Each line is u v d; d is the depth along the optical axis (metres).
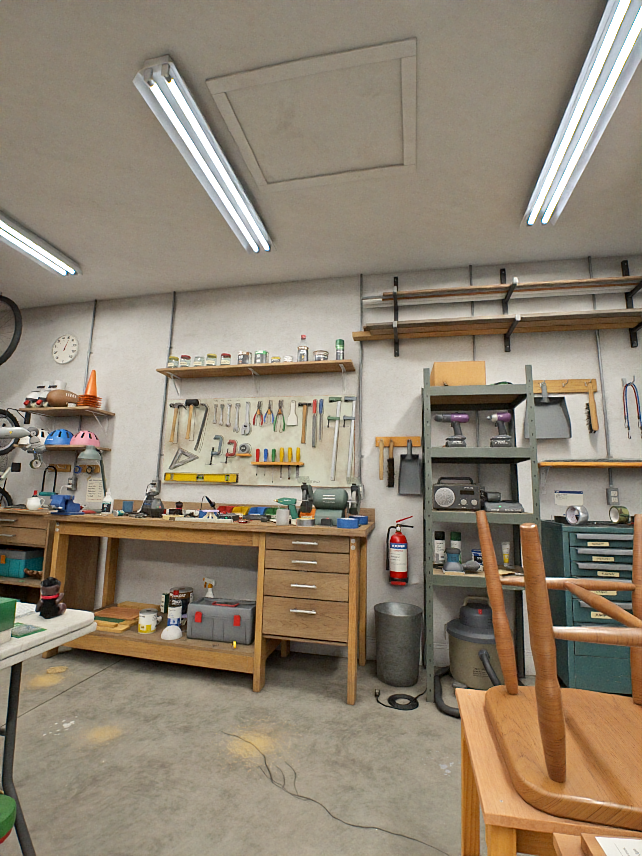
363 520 2.480
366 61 1.511
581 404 2.623
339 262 2.931
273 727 1.829
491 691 0.921
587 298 2.720
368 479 2.837
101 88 1.642
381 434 2.869
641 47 1.351
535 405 2.635
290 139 1.894
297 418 3.000
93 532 2.523
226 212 2.331
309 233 2.606
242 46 1.477
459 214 2.382
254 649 2.198
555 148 1.844
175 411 3.189
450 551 2.225
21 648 0.855
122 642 2.364
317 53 1.499
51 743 1.630
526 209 2.188
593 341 2.668
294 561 2.188
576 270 2.765
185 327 3.355
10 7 1.330
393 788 1.448
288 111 1.748
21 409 3.224
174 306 3.412
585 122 1.699
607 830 0.559
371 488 2.823
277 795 1.401
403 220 2.454
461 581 2.157
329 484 2.871
